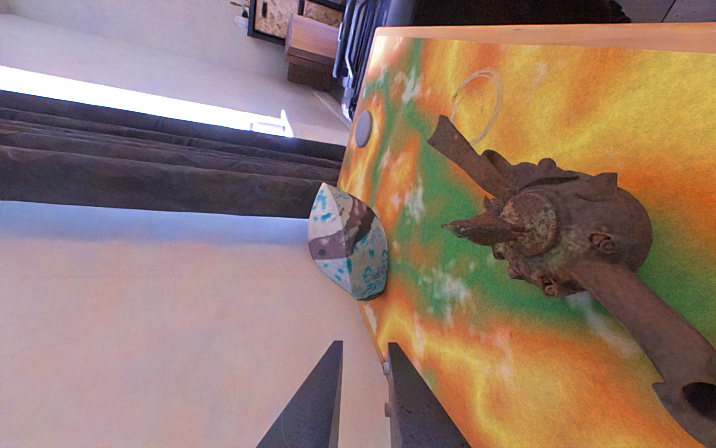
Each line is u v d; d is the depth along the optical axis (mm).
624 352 141
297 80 2693
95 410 294
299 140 751
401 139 351
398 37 379
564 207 134
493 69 230
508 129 213
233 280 489
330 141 1409
